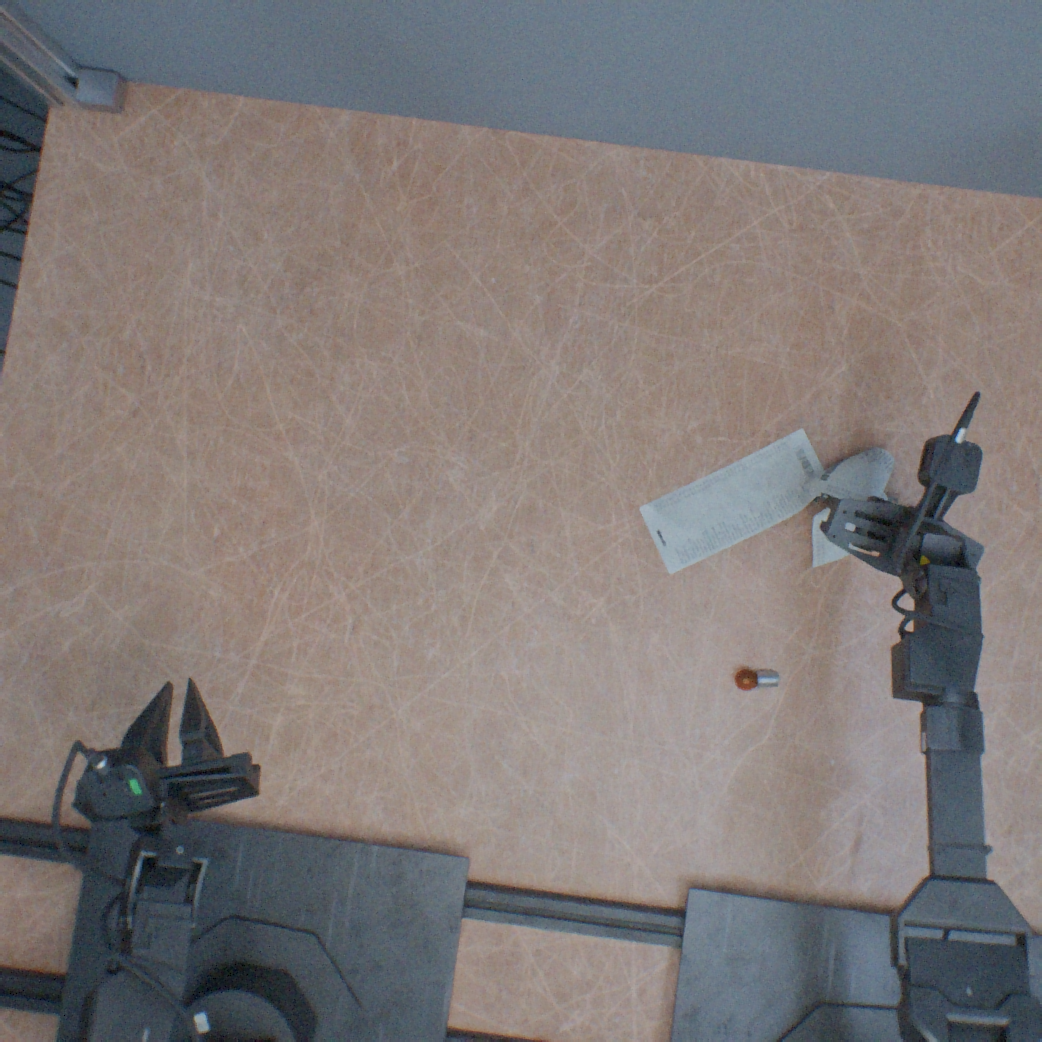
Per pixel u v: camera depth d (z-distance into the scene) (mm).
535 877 1363
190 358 1419
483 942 1357
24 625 1390
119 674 1385
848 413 1411
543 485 1404
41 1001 1323
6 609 1392
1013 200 1435
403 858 1330
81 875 1364
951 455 1190
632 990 1352
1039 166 1328
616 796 1371
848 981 1317
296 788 1373
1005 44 1047
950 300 1424
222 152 1441
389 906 1325
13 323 1423
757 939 1322
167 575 1395
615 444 1408
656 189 1437
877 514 1225
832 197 1435
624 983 1352
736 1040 1312
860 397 1413
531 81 1277
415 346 1419
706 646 1387
